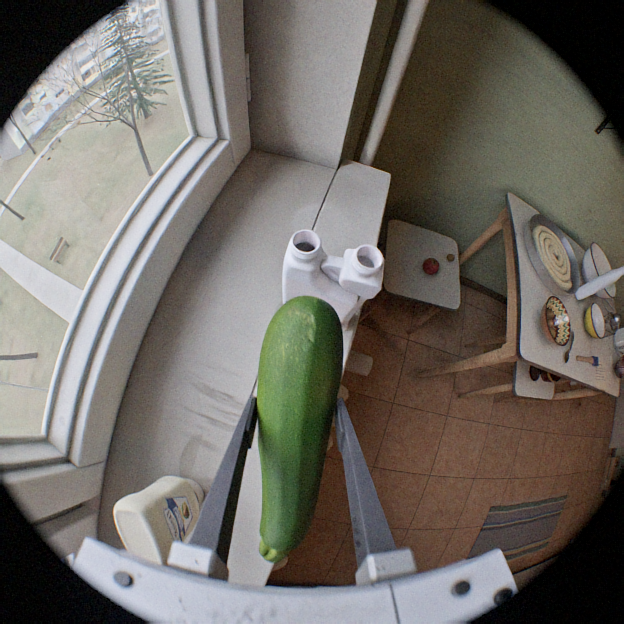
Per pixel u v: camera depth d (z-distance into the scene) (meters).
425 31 0.389
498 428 1.194
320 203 0.408
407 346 1.314
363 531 0.075
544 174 0.617
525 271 0.640
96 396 0.202
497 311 1.434
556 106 0.372
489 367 1.311
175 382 0.305
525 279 0.630
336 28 0.195
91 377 0.202
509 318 0.700
